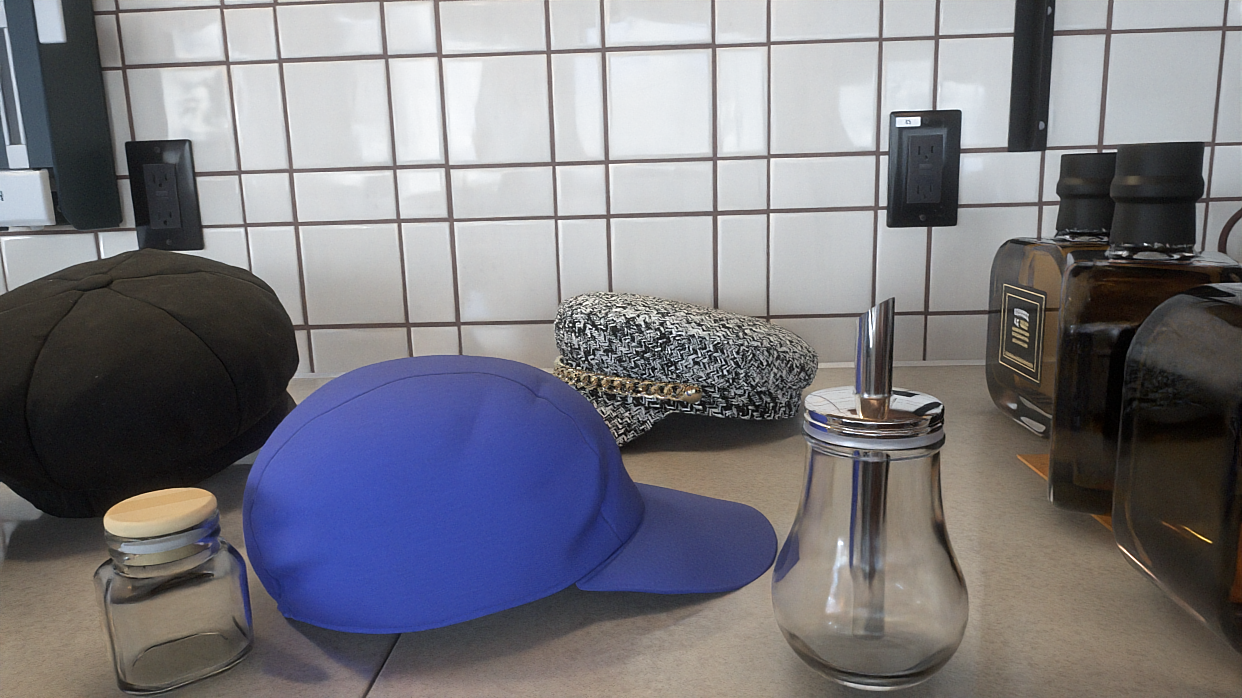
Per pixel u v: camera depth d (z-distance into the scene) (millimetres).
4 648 397
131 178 908
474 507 380
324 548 370
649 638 390
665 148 884
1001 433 673
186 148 899
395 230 912
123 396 503
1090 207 637
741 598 425
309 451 383
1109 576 435
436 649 387
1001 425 694
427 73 879
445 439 384
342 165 901
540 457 397
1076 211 643
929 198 876
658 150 885
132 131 905
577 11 861
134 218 916
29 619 424
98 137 876
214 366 536
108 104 899
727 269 905
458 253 914
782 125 875
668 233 901
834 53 859
